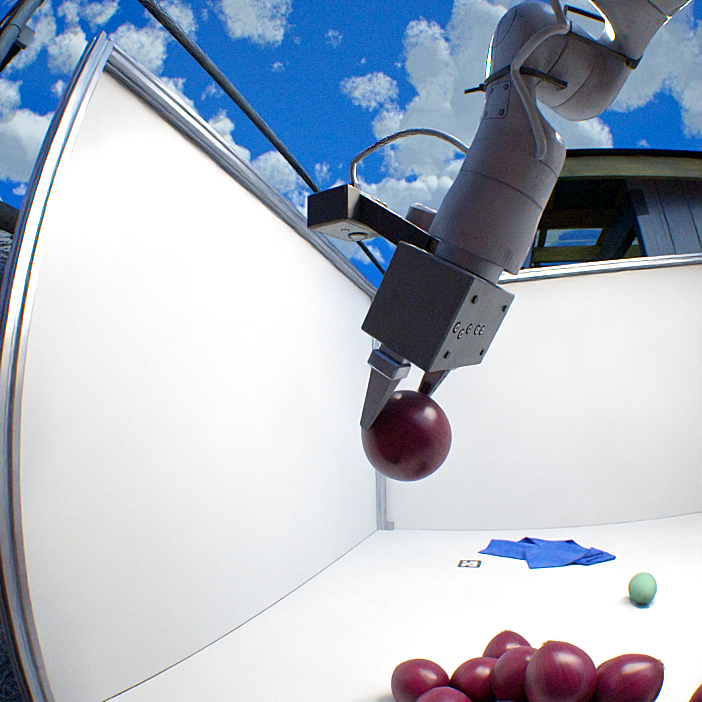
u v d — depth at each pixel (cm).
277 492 82.6
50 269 39.7
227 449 69.1
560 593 70.0
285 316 93.7
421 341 25.9
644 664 25.3
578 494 120.2
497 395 136.6
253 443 76.8
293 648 56.6
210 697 40.5
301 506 91.4
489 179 24.9
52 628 31.9
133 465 49.2
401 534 132.1
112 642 39.0
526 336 136.4
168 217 59.5
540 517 123.3
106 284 47.8
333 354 118.3
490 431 135.2
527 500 126.1
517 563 92.5
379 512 141.0
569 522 119.4
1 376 31.0
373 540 125.8
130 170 51.7
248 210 81.8
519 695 31.6
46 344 38.9
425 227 32.6
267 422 82.3
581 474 121.1
